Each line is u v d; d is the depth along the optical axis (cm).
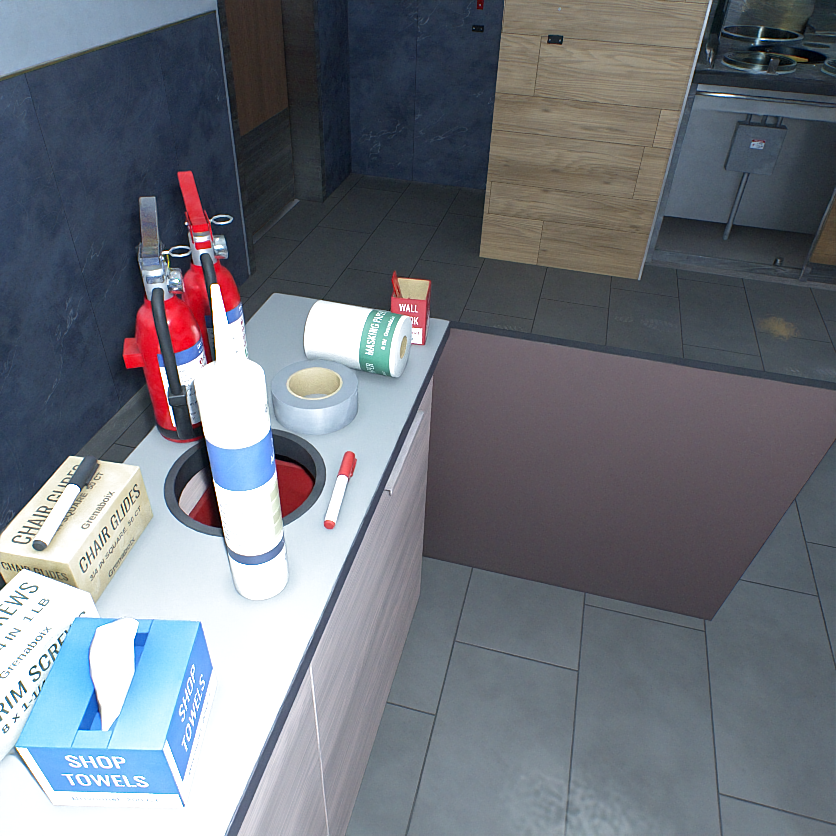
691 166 357.1
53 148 188.9
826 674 169.0
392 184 417.3
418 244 352.6
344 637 100.3
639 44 272.8
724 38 353.5
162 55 227.5
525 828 139.6
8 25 169.2
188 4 238.1
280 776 80.8
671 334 291.6
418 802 142.8
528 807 142.8
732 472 137.8
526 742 153.4
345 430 102.4
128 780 57.8
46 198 189.8
